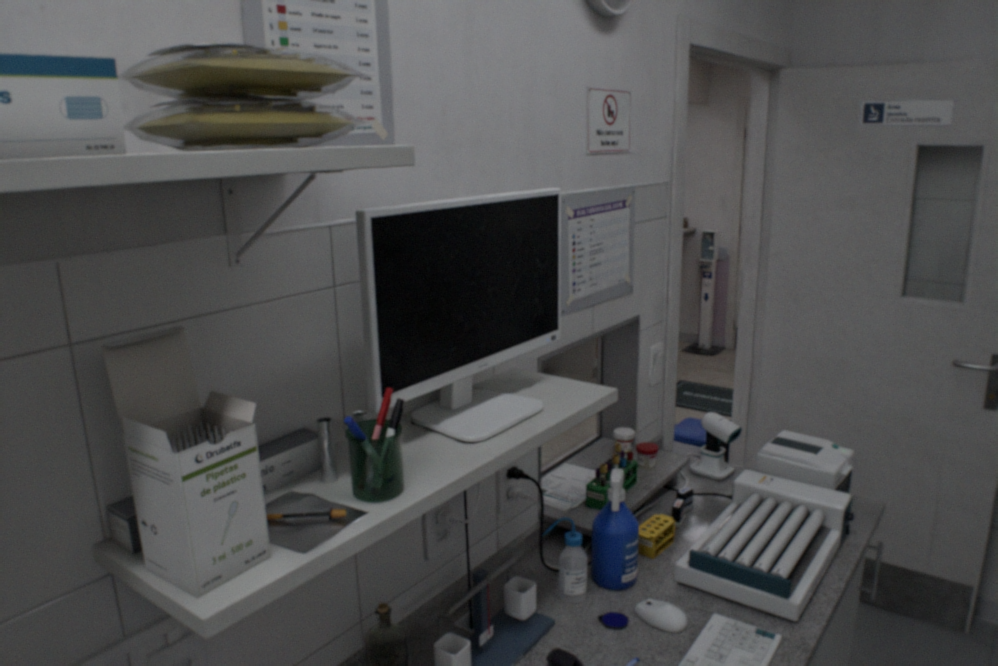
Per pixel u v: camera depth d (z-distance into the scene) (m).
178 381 0.854
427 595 1.453
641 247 1.989
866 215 2.627
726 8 2.240
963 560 2.669
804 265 2.797
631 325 2.046
